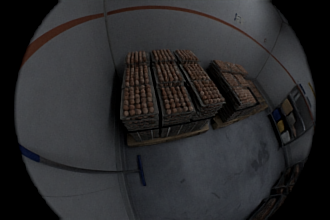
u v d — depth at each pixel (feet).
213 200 2.860
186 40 4.053
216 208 2.535
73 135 1.190
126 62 3.163
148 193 3.133
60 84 0.913
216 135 4.891
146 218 2.307
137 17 2.661
